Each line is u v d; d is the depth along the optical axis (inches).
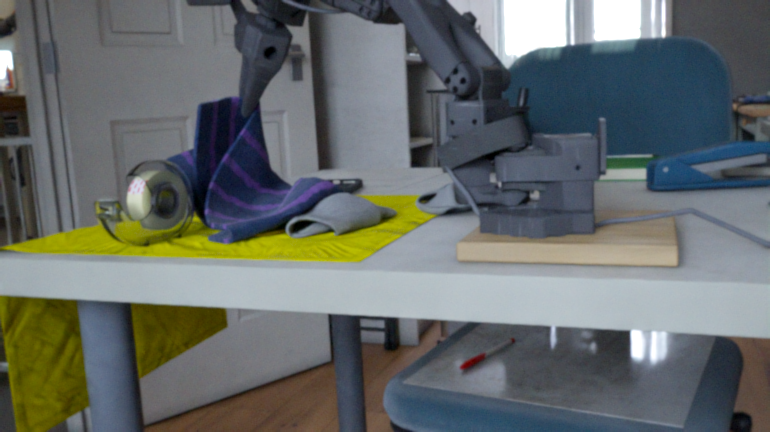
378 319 101.50
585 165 22.33
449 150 23.96
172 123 80.15
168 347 37.68
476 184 24.30
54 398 30.63
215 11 82.52
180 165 30.22
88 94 73.65
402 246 24.67
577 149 22.31
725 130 47.35
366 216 27.88
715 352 44.23
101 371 28.78
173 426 80.72
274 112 88.65
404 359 97.54
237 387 88.15
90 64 73.54
